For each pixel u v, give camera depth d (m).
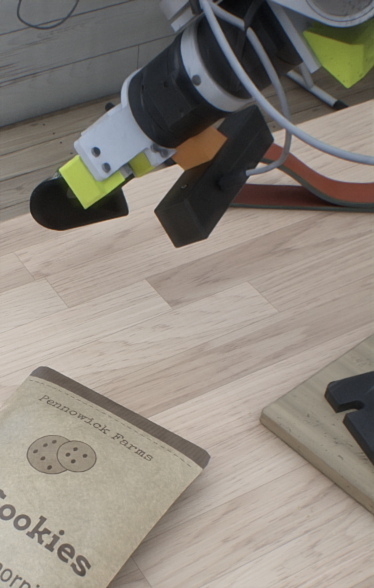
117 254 0.671
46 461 0.472
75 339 0.608
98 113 2.515
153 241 0.681
